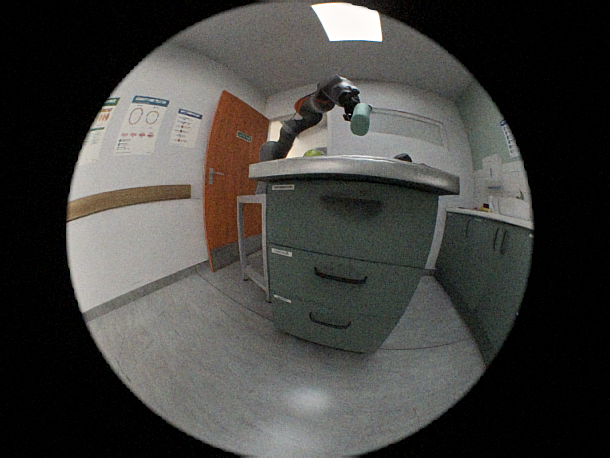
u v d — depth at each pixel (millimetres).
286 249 440
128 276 407
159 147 546
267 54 552
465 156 579
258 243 1901
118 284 287
